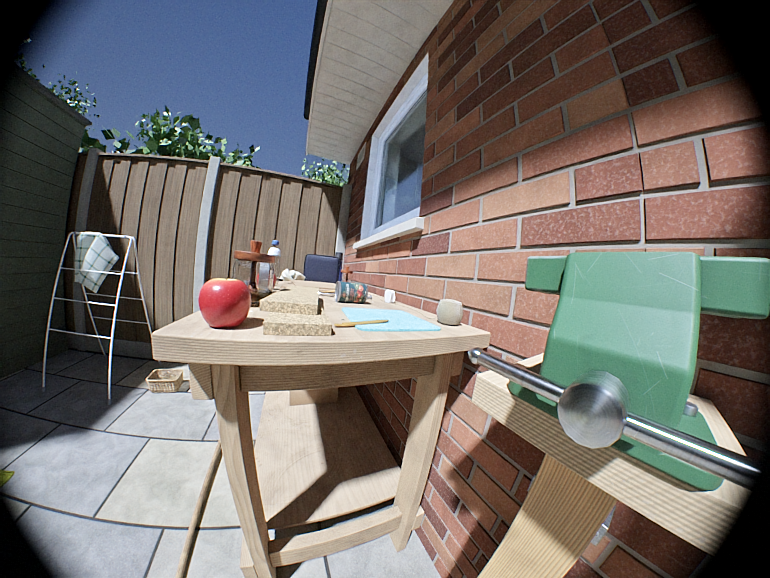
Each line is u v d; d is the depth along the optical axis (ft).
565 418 0.211
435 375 1.469
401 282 2.755
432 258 2.138
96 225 3.195
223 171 4.730
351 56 2.835
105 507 0.899
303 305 1.041
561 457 0.348
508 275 1.289
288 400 3.233
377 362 1.271
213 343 0.660
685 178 0.362
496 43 1.228
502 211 1.349
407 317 1.567
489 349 1.384
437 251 2.071
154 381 3.052
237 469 0.859
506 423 0.518
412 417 1.682
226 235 4.950
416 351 1.065
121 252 3.664
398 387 2.582
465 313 1.648
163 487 1.523
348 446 2.441
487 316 1.435
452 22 1.747
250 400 3.918
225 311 0.740
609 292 0.256
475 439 1.362
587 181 0.788
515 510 0.908
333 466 2.078
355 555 1.479
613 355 0.216
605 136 0.661
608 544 0.397
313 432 2.600
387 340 0.985
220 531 1.361
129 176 3.525
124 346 3.790
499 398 0.559
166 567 0.779
